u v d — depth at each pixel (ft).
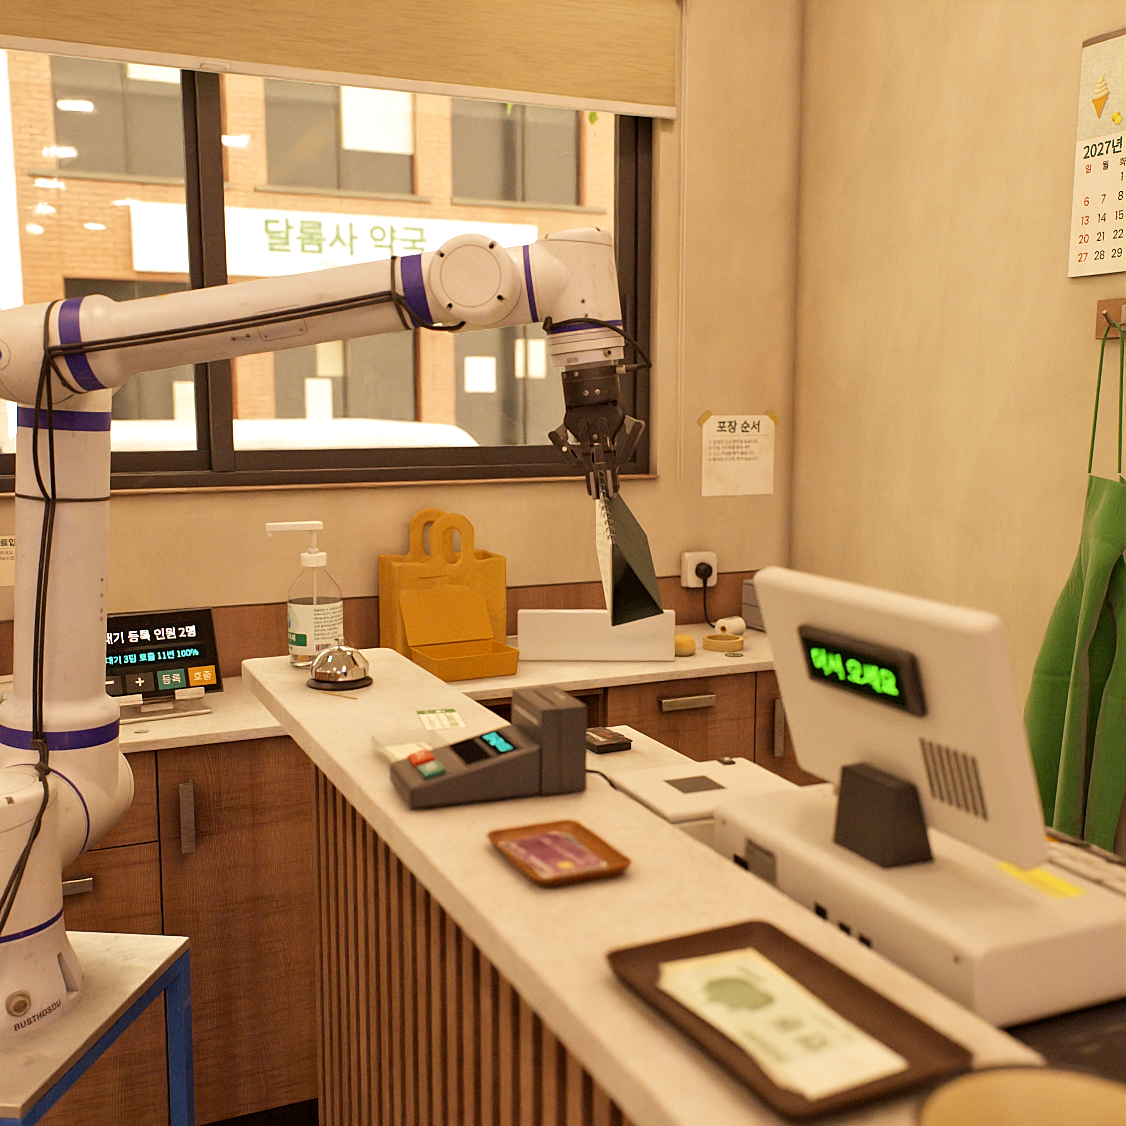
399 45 8.954
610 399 5.464
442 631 8.903
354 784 4.125
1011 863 2.989
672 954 2.791
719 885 3.239
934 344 9.095
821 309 10.285
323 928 5.995
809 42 10.251
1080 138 7.799
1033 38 8.126
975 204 8.657
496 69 9.259
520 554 9.858
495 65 9.253
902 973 2.755
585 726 3.949
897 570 9.598
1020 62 8.233
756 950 2.834
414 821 3.721
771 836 3.515
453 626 8.953
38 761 5.608
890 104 9.396
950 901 3.026
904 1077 2.316
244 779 7.749
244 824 7.783
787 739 9.328
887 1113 2.226
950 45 8.802
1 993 5.090
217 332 4.890
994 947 2.800
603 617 9.036
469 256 4.852
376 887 5.136
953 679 2.936
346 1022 5.683
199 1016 7.813
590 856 3.388
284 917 7.957
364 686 5.408
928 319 9.138
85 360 5.009
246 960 7.891
